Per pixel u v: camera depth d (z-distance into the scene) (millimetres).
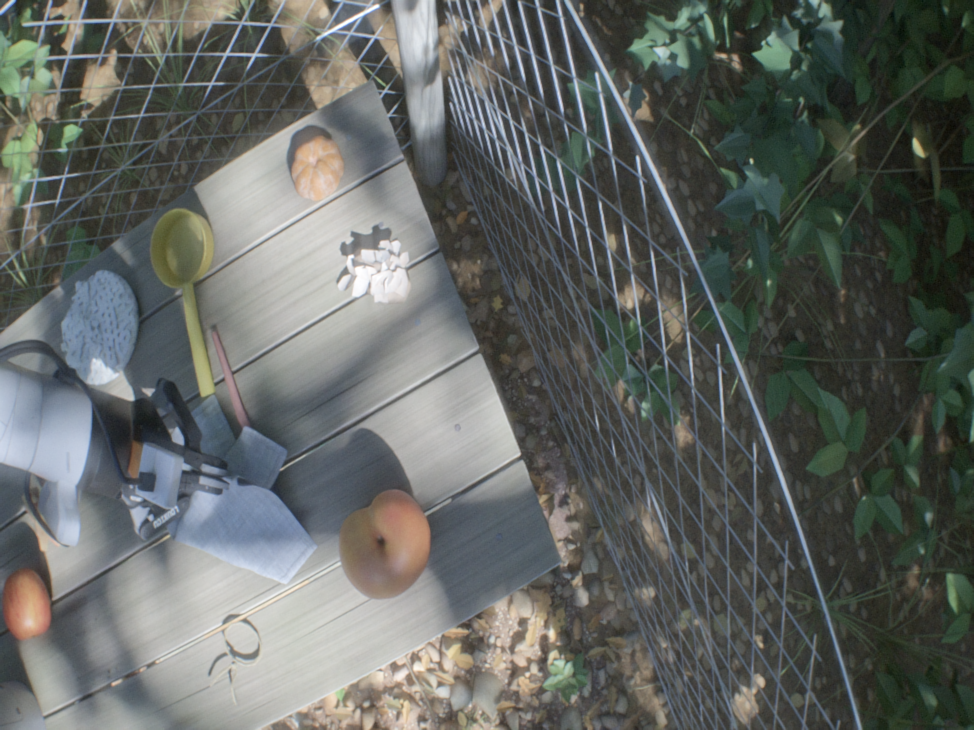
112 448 491
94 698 691
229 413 746
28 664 697
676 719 1402
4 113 1676
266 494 701
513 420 1542
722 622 1462
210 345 760
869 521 1276
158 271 735
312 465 737
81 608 710
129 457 565
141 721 688
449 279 768
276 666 701
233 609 712
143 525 605
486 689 1460
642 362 1549
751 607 1466
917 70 1310
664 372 1553
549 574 1495
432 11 1107
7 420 473
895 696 1177
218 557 710
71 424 519
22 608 646
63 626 706
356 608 711
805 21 1049
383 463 737
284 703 694
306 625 708
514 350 1570
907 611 1329
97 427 540
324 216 783
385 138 797
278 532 714
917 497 1286
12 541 722
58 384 524
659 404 1519
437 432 741
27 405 489
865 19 1090
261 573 706
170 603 713
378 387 749
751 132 1036
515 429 1563
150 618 709
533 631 1471
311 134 800
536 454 1532
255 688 696
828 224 1103
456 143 1544
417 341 757
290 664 701
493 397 747
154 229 725
